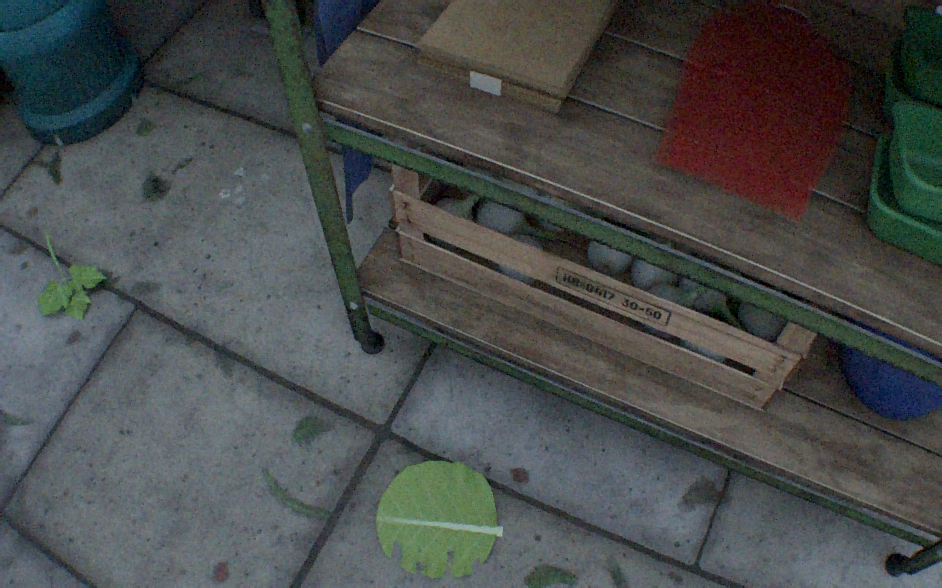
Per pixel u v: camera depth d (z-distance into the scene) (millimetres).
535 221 1039
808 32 750
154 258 1236
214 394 1111
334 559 988
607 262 953
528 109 691
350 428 1085
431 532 1004
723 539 992
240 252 1239
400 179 870
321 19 764
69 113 1330
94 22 1244
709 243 615
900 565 907
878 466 856
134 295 1200
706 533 998
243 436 1078
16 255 1246
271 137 1367
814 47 731
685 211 631
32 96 1280
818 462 862
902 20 908
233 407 1101
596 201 639
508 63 680
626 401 910
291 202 1290
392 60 726
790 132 679
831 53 743
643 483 1037
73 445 1065
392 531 1007
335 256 929
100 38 1286
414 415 1094
